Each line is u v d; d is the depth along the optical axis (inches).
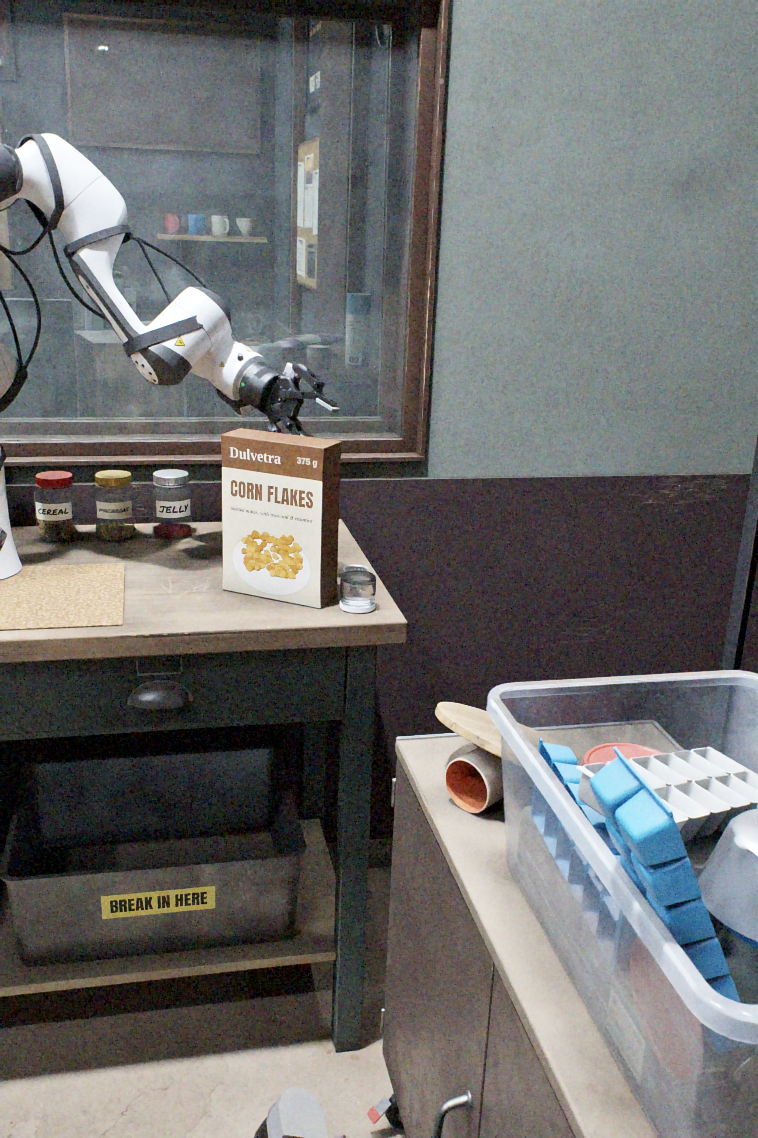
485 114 81.16
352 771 71.40
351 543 82.09
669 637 99.87
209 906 75.16
